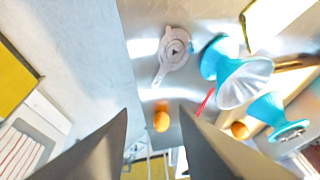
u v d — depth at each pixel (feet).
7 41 3.128
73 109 5.214
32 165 3.519
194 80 1.067
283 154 1.515
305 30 0.908
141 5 0.638
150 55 0.838
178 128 1.608
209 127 0.203
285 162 1.764
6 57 2.952
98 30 3.354
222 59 0.814
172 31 0.716
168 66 0.878
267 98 1.117
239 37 0.857
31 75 3.510
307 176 1.633
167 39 0.744
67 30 3.234
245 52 0.953
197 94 1.202
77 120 5.736
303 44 0.995
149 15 0.675
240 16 0.760
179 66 0.893
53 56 3.620
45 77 3.954
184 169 3.125
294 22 0.849
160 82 1.018
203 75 0.962
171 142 1.874
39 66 3.750
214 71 0.898
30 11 2.856
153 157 10.273
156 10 0.664
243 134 1.321
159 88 1.062
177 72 0.976
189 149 0.256
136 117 6.341
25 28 3.057
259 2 0.692
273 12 0.752
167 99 1.178
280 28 0.822
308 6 0.759
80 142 0.176
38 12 2.892
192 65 0.954
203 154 0.188
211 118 1.573
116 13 3.159
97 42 3.558
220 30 0.800
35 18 2.957
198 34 0.794
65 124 5.189
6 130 3.020
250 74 0.752
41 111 4.176
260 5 0.699
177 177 3.669
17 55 3.326
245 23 0.785
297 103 1.303
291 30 0.888
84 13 3.049
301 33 0.920
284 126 0.956
